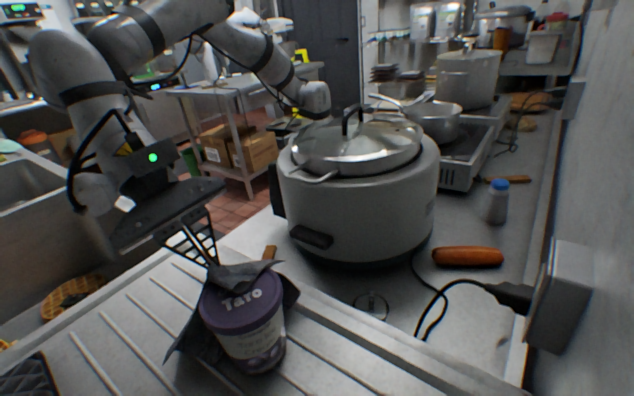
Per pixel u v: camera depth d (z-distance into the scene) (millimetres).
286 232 856
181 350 420
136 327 469
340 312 440
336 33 3747
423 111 1093
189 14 502
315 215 621
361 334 406
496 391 329
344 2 3510
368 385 353
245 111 2244
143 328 465
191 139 2678
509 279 625
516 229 752
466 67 1160
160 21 463
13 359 443
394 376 361
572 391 271
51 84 343
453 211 847
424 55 3274
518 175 946
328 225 618
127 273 571
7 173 1291
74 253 1012
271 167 763
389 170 592
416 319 572
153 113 3672
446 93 1251
